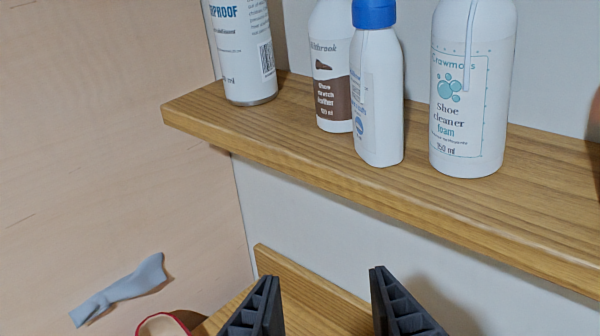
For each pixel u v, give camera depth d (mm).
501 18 285
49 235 543
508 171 338
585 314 426
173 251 674
